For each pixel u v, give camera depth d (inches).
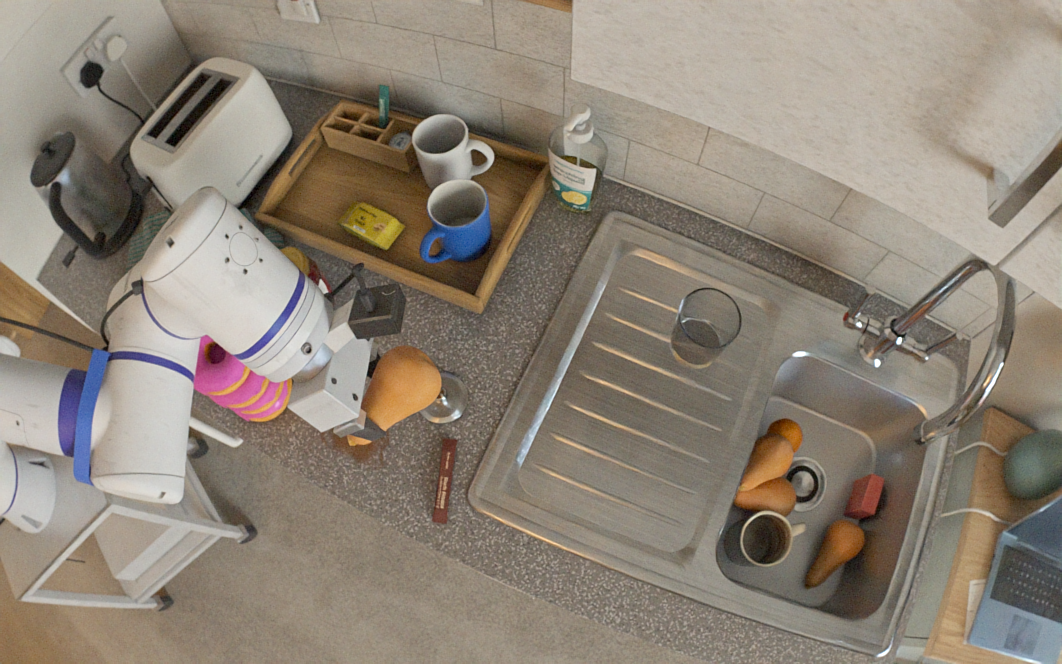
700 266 33.20
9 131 25.75
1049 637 28.25
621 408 30.45
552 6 15.19
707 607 26.48
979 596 30.75
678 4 10.34
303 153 36.58
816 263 33.41
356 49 33.36
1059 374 29.47
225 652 54.89
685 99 12.68
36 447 15.29
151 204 35.50
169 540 50.00
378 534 61.23
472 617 58.06
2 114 24.42
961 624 30.16
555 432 29.98
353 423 21.28
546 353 31.24
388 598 58.59
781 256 33.62
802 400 35.79
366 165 35.60
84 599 40.27
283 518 61.50
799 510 33.78
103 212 31.07
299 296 18.92
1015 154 8.96
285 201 34.70
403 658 56.08
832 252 32.13
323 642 56.32
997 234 11.03
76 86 29.46
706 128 28.41
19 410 14.40
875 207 27.25
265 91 31.66
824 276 33.17
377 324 19.29
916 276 29.95
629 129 31.04
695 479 29.06
